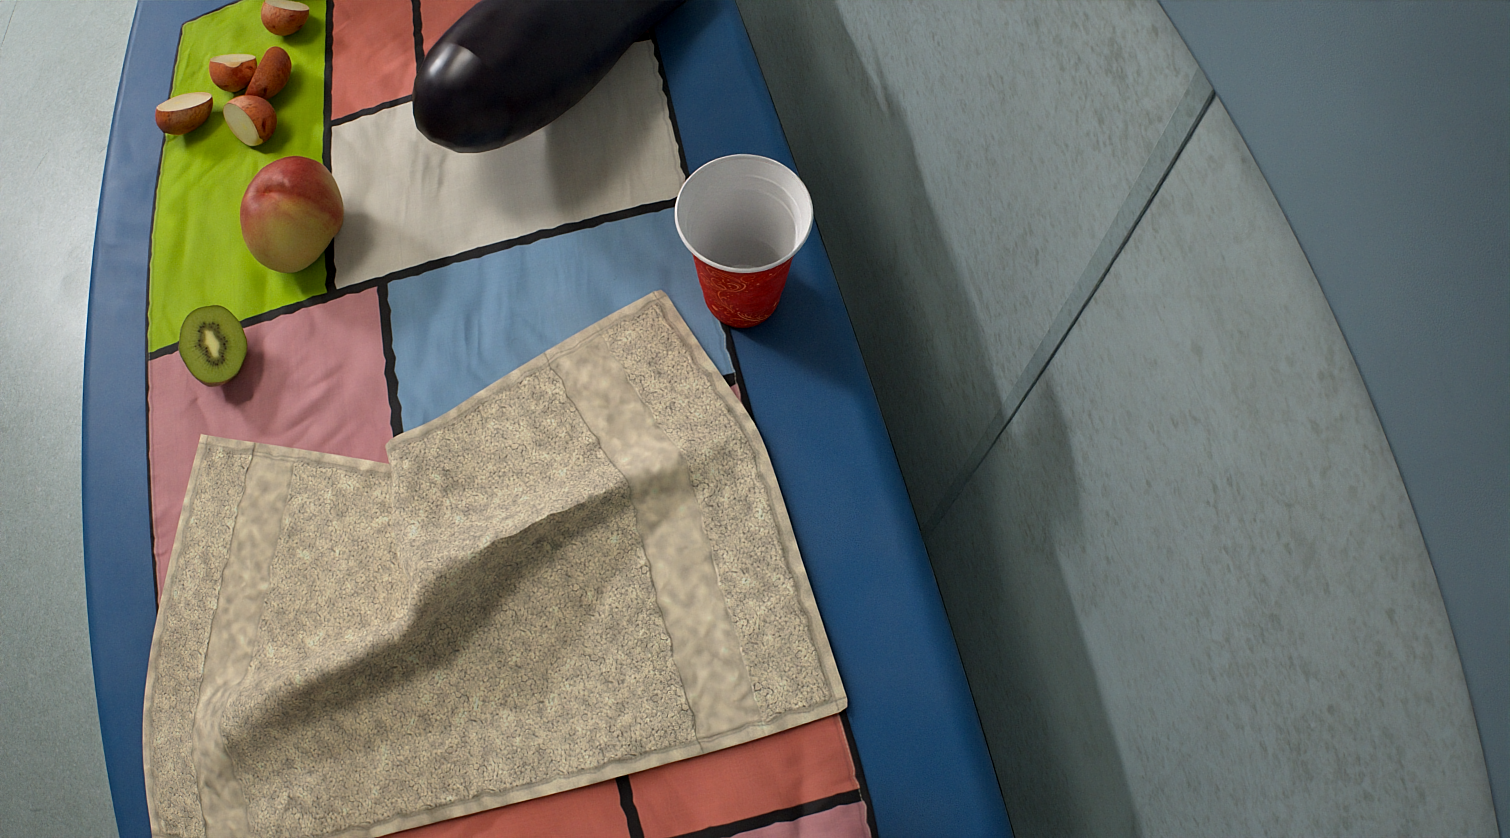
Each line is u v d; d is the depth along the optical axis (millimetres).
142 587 567
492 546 545
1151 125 411
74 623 1126
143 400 619
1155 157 413
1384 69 226
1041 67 504
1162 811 563
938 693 555
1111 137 452
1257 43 285
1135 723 589
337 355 632
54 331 1304
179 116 677
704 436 603
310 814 512
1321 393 333
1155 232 436
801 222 562
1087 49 447
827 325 643
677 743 538
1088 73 454
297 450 601
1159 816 569
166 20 770
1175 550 491
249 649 550
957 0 590
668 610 568
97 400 619
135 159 704
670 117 705
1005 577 819
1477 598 232
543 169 687
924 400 950
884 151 859
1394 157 235
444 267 657
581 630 562
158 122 678
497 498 587
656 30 739
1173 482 479
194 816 505
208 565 570
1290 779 397
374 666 546
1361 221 259
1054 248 560
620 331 634
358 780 523
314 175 611
